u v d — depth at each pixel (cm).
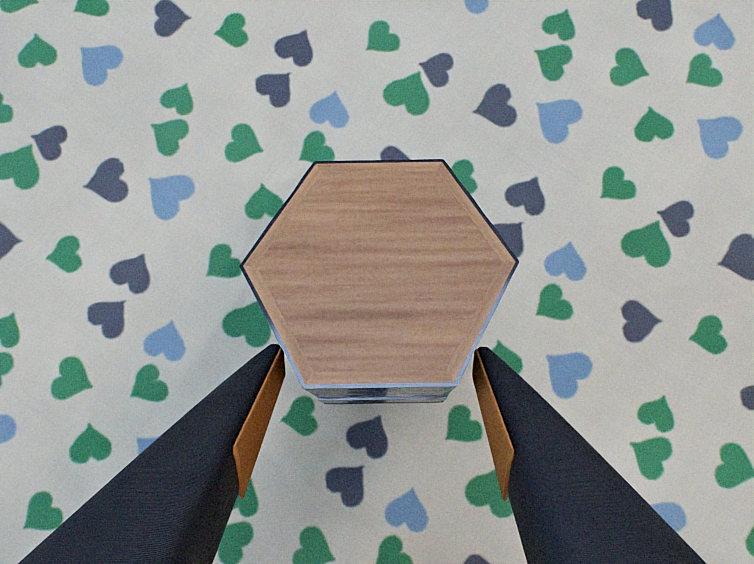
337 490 28.1
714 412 28.3
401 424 28.4
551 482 11.3
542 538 10.3
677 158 29.9
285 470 28.2
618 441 28.2
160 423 28.6
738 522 27.7
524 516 11.5
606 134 30.1
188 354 29.0
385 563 27.6
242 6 31.2
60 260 29.6
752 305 29.0
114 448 28.4
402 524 27.8
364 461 28.2
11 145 30.4
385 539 27.8
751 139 30.0
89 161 30.3
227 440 12.7
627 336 28.8
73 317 29.3
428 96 30.5
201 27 31.1
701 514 27.8
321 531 27.8
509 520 27.8
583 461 12.0
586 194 29.8
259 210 29.8
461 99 30.5
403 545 27.7
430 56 30.8
